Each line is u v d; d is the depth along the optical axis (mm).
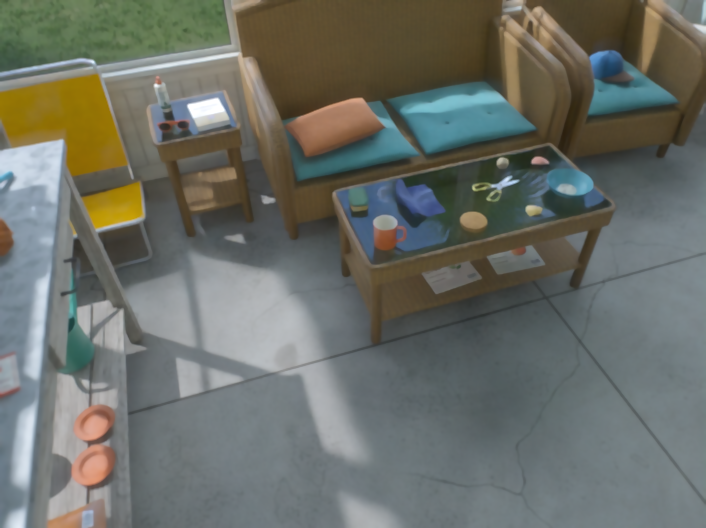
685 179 2907
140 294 2445
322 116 2514
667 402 1984
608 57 2833
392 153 2531
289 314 2335
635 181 2909
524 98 2753
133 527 1734
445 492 1781
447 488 1790
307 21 2617
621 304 2315
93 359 1930
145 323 2325
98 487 1604
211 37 4540
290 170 2324
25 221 1405
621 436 1898
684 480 1783
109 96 2697
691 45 2696
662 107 2855
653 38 2932
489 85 2964
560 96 2506
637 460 1836
